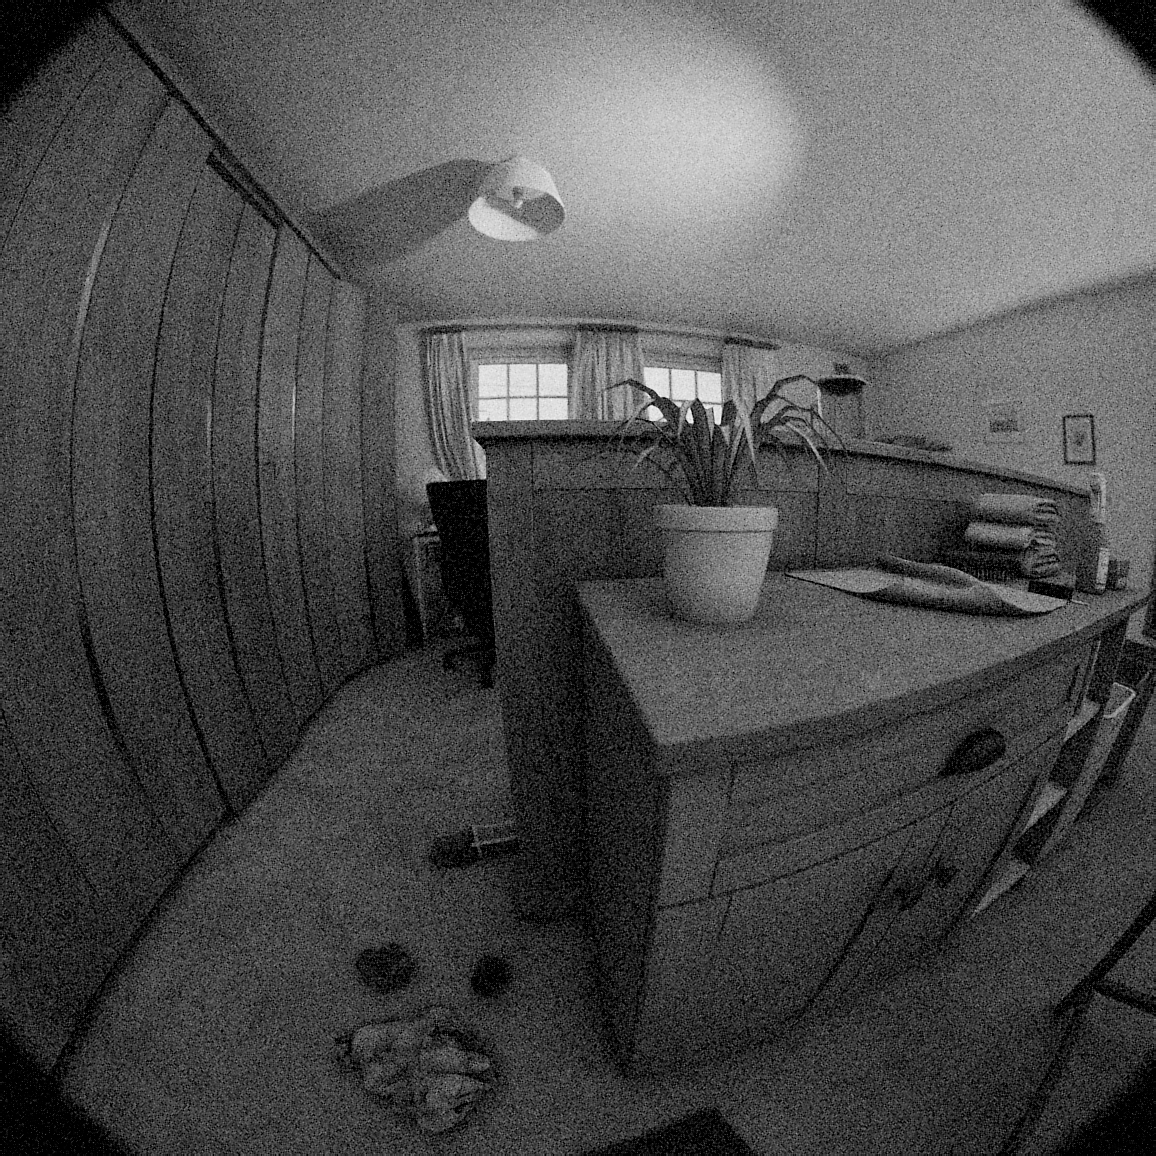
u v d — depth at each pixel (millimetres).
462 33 542
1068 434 1556
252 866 756
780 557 715
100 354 462
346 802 1114
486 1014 513
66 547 448
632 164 1264
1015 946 392
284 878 753
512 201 1368
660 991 292
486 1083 349
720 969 309
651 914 275
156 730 676
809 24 429
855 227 1464
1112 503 1302
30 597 343
